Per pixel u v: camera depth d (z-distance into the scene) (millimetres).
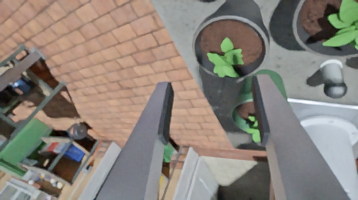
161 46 1490
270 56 361
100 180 3187
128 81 1972
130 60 1728
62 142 3519
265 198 3016
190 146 2576
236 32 262
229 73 260
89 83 2262
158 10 370
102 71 1997
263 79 93
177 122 2237
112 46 1678
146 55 1616
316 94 388
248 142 593
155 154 81
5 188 4206
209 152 2517
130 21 1419
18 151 3656
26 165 3346
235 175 2766
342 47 229
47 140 3816
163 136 87
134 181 72
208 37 281
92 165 3300
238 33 262
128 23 1438
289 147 69
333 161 357
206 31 278
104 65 1912
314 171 63
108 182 74
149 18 1344
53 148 3523
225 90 465
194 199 2499
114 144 3477
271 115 79
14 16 1825
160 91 101
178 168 2457
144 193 69
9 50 2332
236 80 431
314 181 61
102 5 1396
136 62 1720
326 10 207
